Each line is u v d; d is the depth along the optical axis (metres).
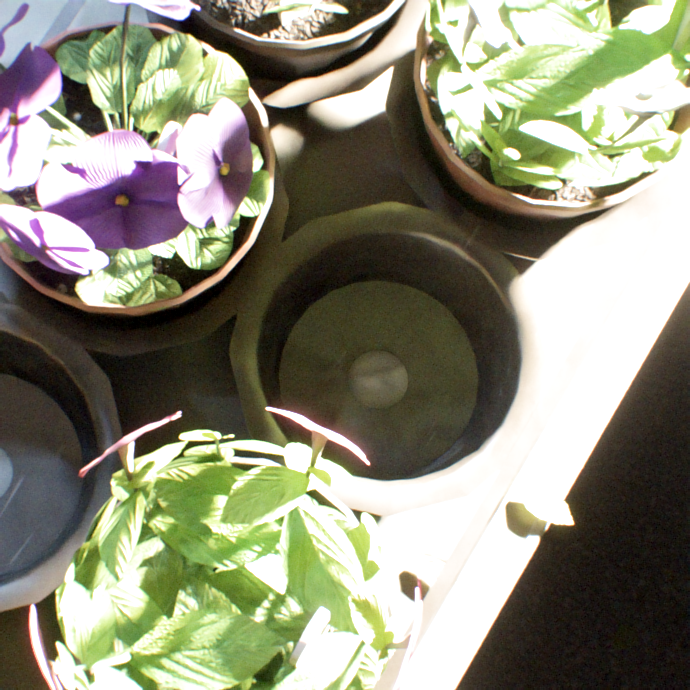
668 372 1.352
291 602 0.510
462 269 0.596
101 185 0.487
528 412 0.579
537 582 1.316
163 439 0.617
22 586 0.559
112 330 0.576
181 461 0.498
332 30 0.570
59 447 0.609
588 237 0.592
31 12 0.642
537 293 0.634
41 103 0.486
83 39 0.554
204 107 0.535
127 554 0.470
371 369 0.626
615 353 0.632
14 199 0.554
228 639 0.493
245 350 0.578
